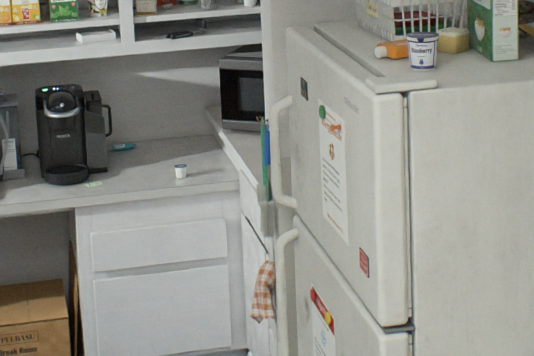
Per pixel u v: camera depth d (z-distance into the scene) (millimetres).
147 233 4816
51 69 5315
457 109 2495
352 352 2772
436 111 2487
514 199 2549
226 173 4926
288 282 3354
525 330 2602
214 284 4900
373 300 2572
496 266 2566
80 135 4977
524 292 2587
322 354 3052
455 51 2781
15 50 4996
